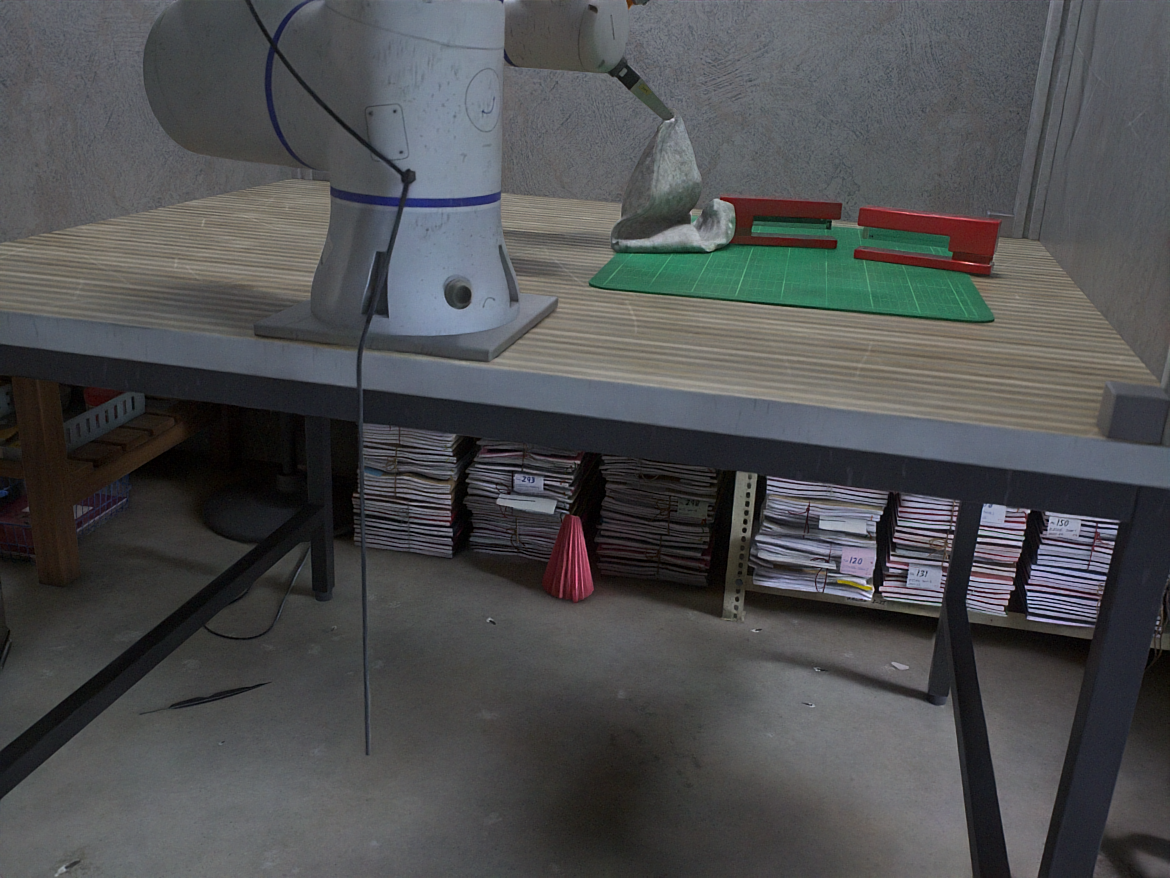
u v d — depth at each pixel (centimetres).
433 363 96.1
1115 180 127.7
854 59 176.5
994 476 88.6
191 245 138.9
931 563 215.6
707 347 104.5
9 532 247.5
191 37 104.1
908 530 214.6
